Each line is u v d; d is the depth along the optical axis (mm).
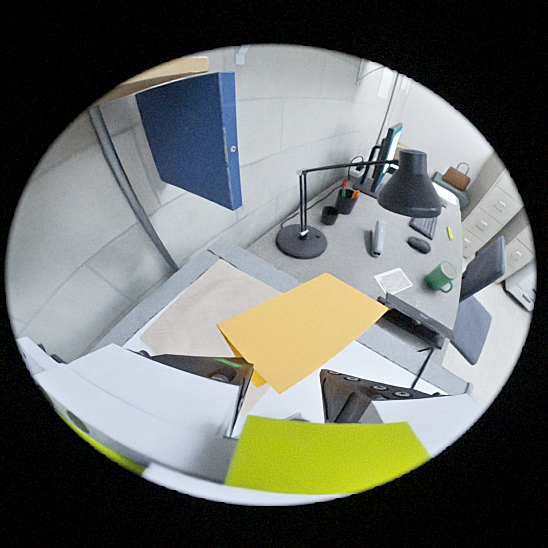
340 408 61
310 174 805
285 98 379
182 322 338
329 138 704
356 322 112
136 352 55
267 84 306
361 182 926
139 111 188
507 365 942
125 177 247
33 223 163
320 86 413
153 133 219
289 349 98
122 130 195
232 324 113
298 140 568
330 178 1017
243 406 262
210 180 241
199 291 375
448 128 1168
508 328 1163
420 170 250
